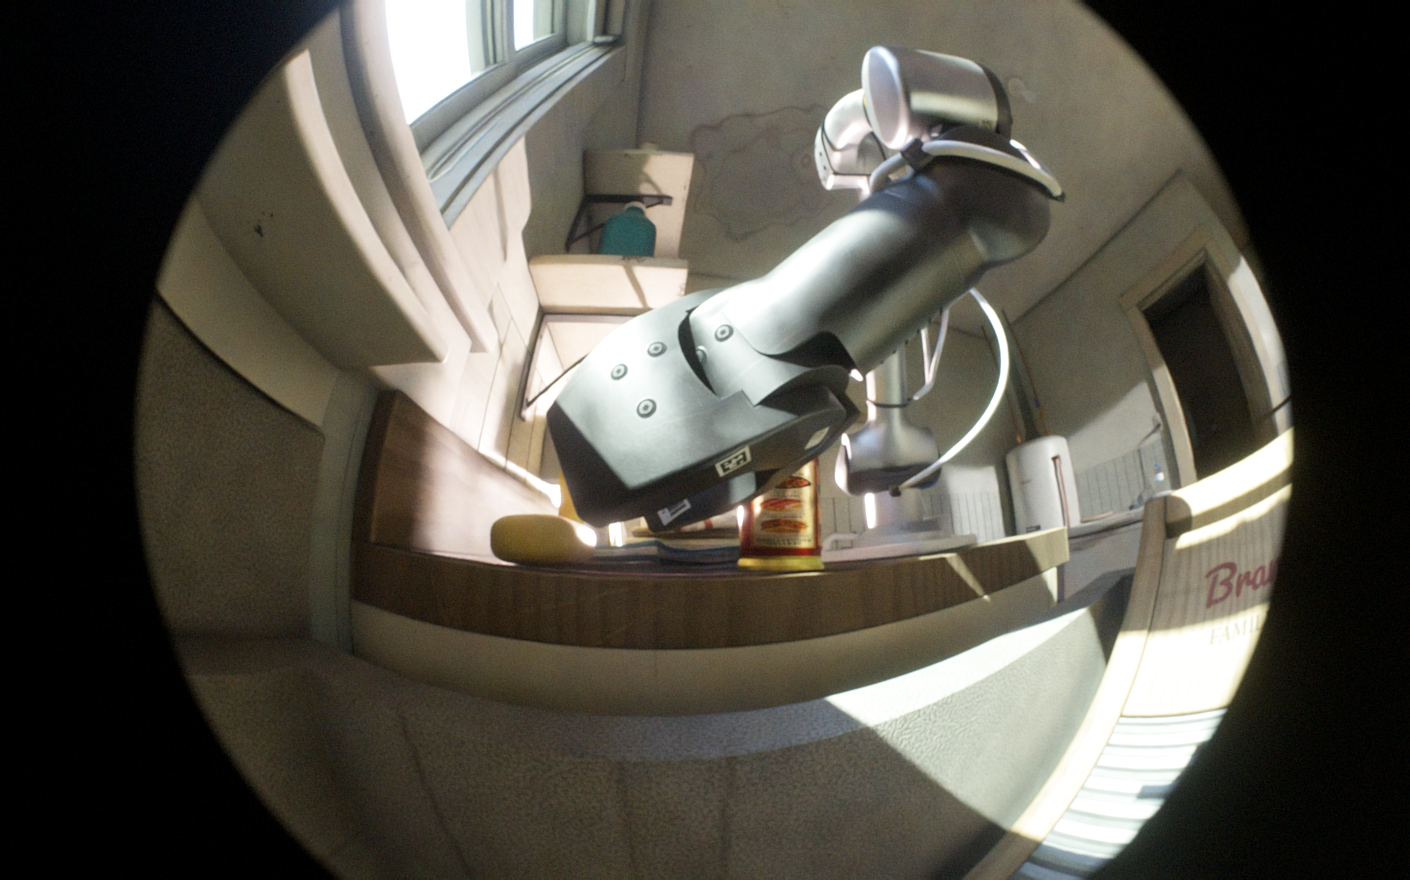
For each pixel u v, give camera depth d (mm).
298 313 64
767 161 1277
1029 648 101
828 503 1702
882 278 116
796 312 127
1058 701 91
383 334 91
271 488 64
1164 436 872
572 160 472
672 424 129
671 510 190
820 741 80
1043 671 96
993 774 75
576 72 327
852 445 378
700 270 1996
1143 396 1036
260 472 58
